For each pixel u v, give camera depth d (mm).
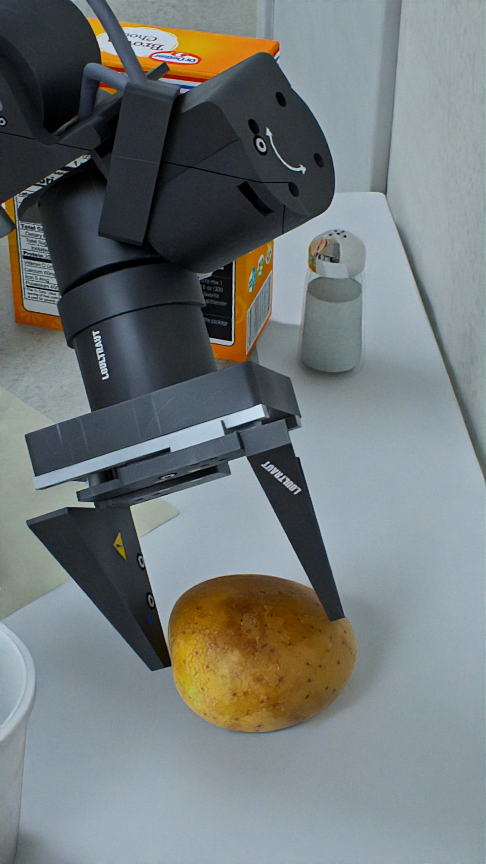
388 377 860
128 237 564
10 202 849
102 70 545
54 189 593
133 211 556
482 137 804
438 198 925
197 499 763
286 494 568
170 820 591
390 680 657
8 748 513
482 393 824
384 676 659
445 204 905
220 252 567
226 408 560
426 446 804
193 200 549
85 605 695
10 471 778
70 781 607
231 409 560
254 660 593
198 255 568
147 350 577
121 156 541
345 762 617
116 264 583
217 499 763
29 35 554
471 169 832
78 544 585
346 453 798
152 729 631
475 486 775
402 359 877
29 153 558
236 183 538
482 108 801
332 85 1404
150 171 544
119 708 641
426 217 965
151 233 564
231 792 603
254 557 725
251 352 876
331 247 815
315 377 859
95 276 592
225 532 741
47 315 888
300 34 1649
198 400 564
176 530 742
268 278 884
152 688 651
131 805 597
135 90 524
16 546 729
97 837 584
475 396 842
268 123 549
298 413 618
